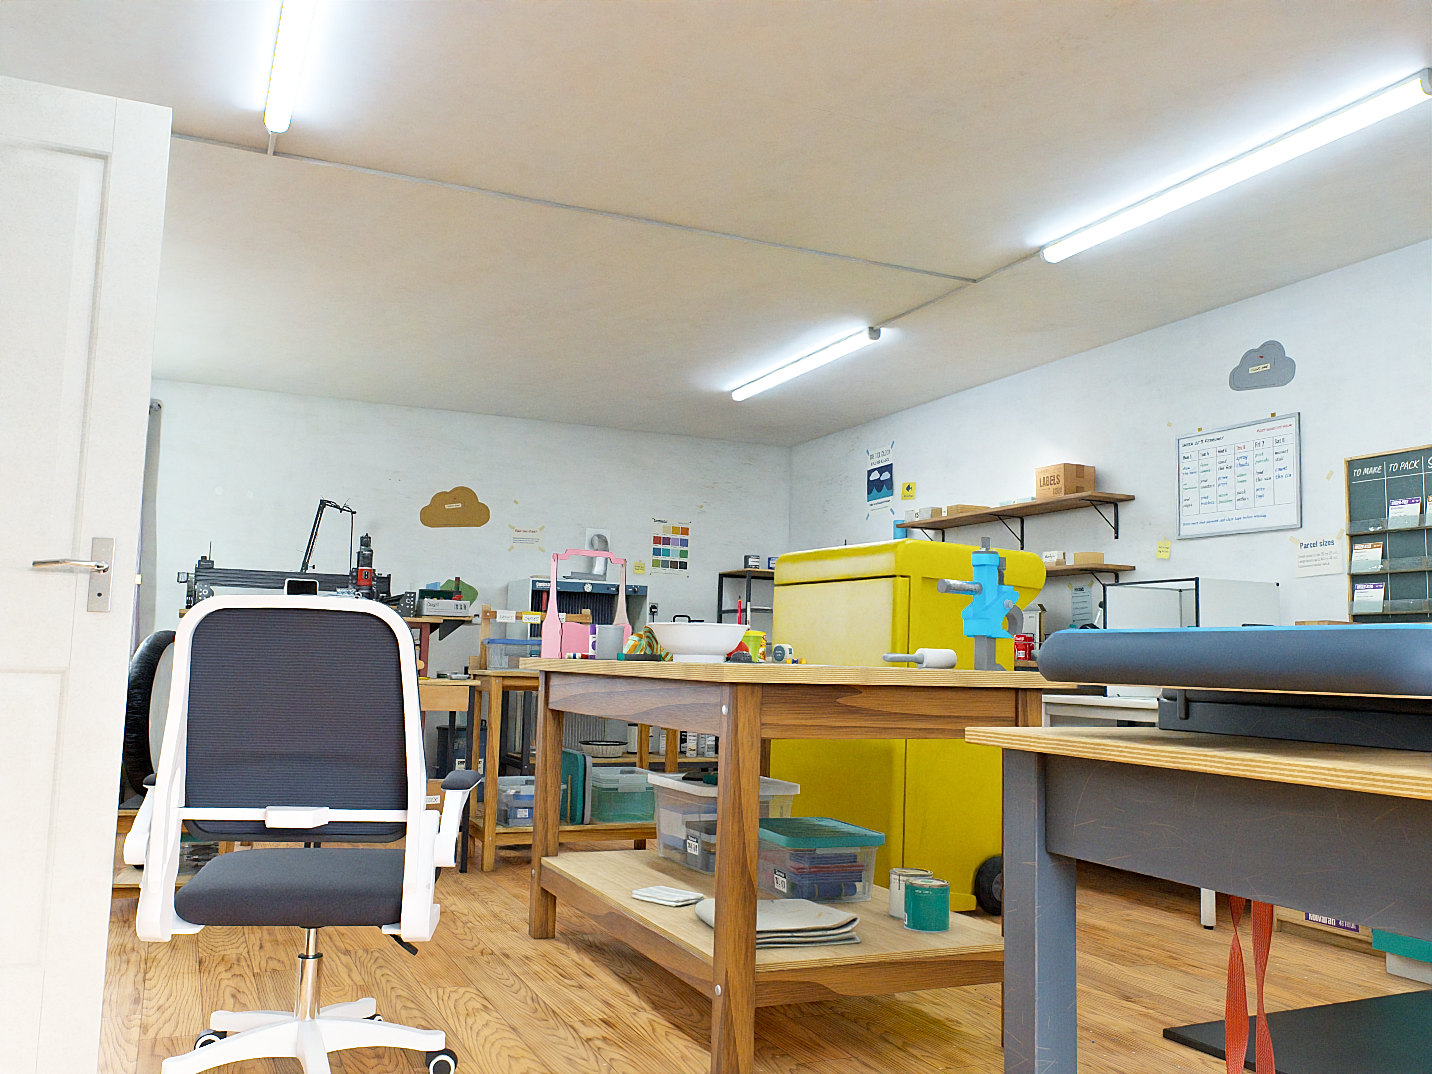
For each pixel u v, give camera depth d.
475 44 3.048
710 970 2.538
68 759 2.364
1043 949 1.260
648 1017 2.928
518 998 3.061
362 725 2.313
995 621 2.865
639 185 3.928
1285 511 4.691
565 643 3.690
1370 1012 3.066
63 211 2.447
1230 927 4.147
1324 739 1.197
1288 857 0.996
